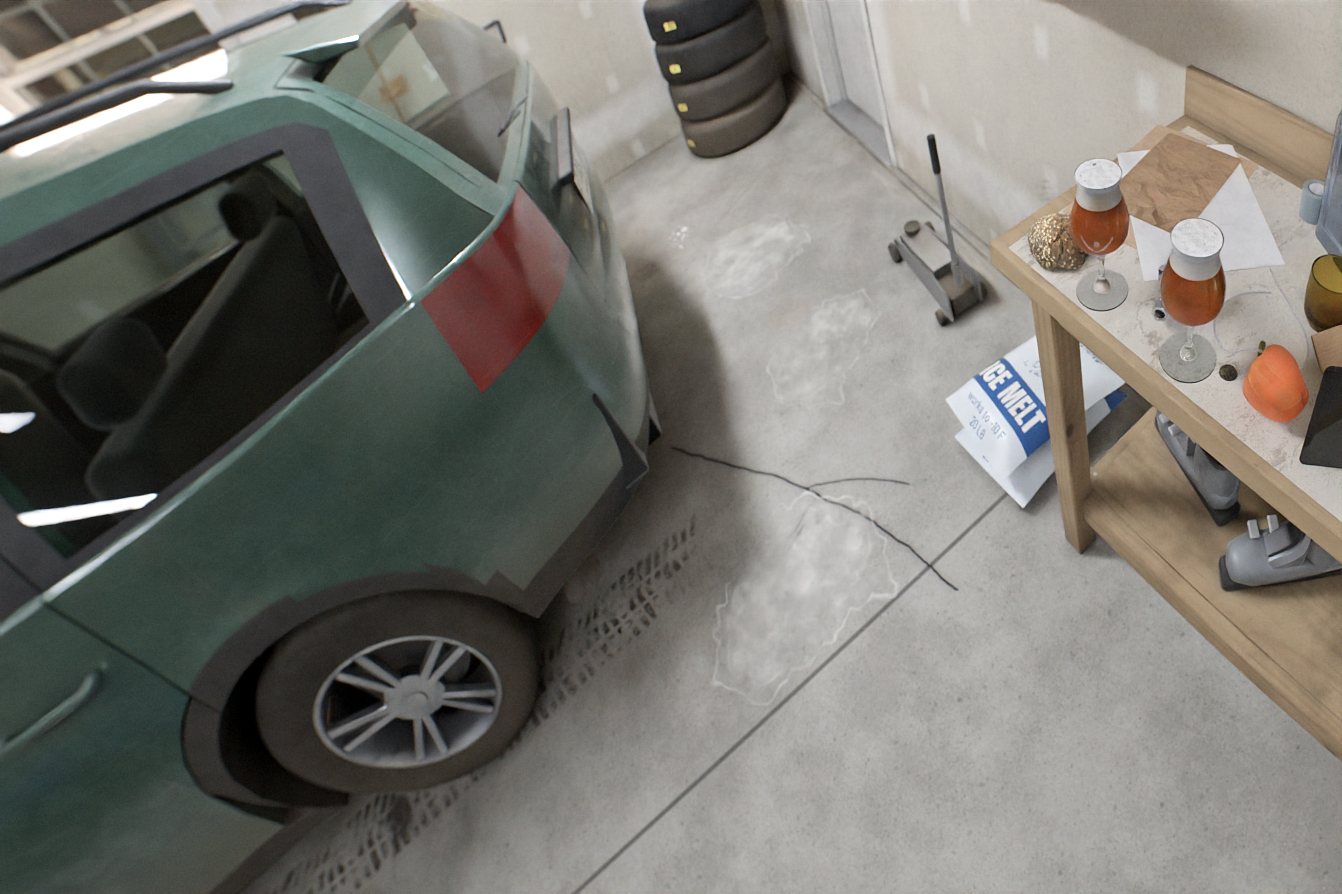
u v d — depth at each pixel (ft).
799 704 4.263
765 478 5.616
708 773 3.755
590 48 8.119
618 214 8.567
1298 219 3.632
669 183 9.119
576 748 3.587
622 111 9.090
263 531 1.665
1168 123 4.678
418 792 2.901
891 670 4.555
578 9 7.664
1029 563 5.272
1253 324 3.072
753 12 9.036
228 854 1.539
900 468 5.820
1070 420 4.221
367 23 2.215
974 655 4.707
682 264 7.713
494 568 3.033
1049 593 5.102
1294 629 4.223
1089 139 5.466
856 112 10.372
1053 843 3.811
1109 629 4.918
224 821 1.504
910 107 7.943
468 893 2.592
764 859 3.434
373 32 2.250
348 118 1.964
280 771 1.873
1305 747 4.291
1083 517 5.042
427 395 2.456
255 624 1.615
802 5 9.572
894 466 5.830
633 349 4.347
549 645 4.093
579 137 8.541
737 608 4.712
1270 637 4.187
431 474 2.515
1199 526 4.763
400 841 2.620
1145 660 4.757
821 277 7.564
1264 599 4.376
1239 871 3.708
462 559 2.782
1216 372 2.870
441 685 2.816
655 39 8.068
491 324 2.816
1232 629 4.230
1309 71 3.600
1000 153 6.717
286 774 1.907
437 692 2.781
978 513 5.562
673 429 5.889
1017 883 3.606
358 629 2.175
